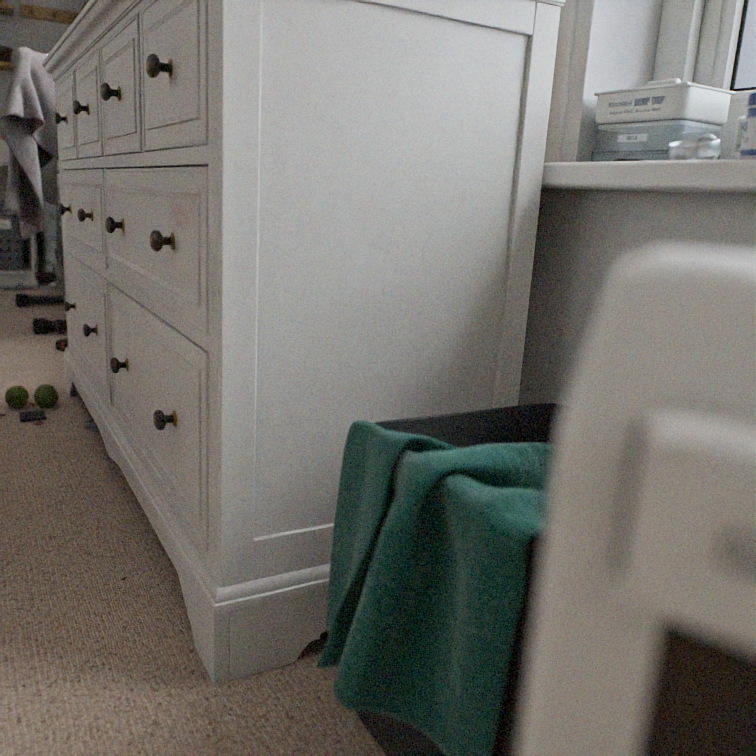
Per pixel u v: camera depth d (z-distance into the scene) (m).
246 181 0.827
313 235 0.892
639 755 0.200
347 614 0.754
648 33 1.094
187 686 0.951
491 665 0.618
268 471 0.941
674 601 0.168
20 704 0.901
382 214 0.932
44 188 4.610
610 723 0.205
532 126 1.004
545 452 0.761
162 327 1.116
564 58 1.077
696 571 0.163
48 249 4.371
